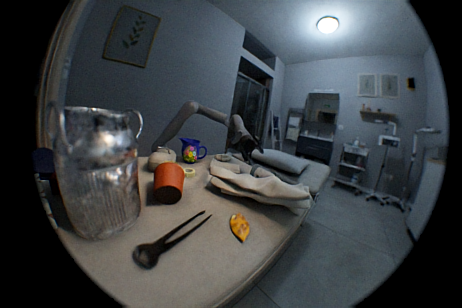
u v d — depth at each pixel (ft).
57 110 0.238
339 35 4.846
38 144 1.119
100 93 2.768
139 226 0.583
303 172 2.366
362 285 0.874
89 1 1.502
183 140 1.891
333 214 3.400
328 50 6.444
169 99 4.563
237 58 6.559
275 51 8.466
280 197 0.977
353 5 2.869
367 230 2.308
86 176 0.350
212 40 5.317
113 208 0.453
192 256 0.514
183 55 4.576
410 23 1.883
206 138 6.062
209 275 0.427
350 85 6.266
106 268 0.243
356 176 4.957
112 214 0.444
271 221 0.946
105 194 0.422
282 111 10.323
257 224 0.893
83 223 0.313
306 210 1.215
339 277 1.219
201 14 4.598
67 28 1.213
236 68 6.635
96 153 0.392
